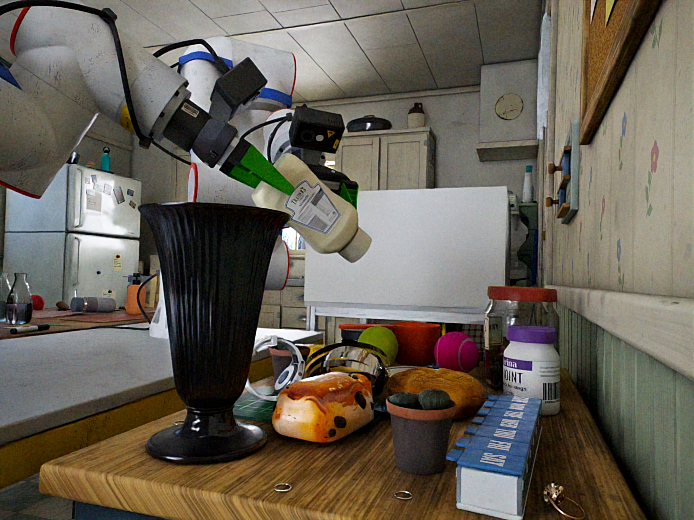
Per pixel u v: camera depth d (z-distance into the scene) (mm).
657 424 363
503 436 388
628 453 458
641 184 454
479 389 531
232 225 400
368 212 2551
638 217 463
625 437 475
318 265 2629
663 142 387
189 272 404
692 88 325
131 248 4452
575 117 1056
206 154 550
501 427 413
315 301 2633
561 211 1036
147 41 3653
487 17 3189
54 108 482
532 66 3750
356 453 426
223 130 503
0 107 415
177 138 533
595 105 639
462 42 3522
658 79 407
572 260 1053
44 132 475
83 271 3979
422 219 2460
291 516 323
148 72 500
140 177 5387
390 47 3620
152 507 357
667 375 339
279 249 1112
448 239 2415
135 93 496
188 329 409
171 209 392
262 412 531
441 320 2427
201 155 567
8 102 425
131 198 4445
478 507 325
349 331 909
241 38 3550
